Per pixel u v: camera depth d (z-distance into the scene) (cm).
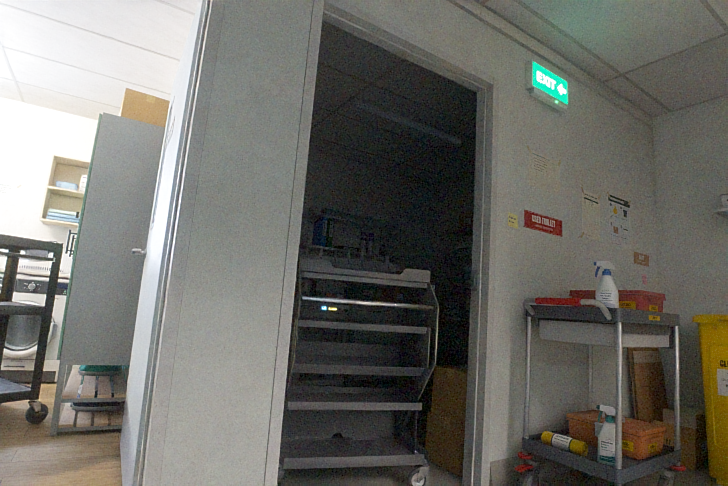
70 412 241.1
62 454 193.7
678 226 299.6
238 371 137.1
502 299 209.3
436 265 519.5
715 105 288.5
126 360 238.2
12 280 266.1
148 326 149.8
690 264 289.6
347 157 473.0
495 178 213.3
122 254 242.1
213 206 137.5
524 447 193.4
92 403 248.6
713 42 231.6
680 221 298.9
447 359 480.2
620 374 163.4
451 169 486.5
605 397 253.3
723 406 214.4
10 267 266.0
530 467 188.2
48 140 389.3
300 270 191.1
